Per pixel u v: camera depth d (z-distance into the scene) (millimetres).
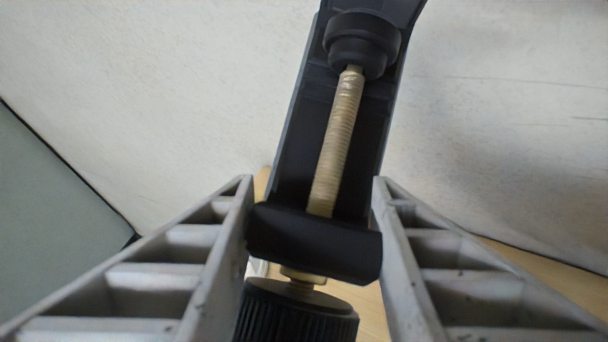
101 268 73
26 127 948
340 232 96
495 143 289
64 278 1145
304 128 135
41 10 477
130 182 896
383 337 338
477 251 80
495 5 215
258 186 471
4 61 686
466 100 273
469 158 314
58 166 1042
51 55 566
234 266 85
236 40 343
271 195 130
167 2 350
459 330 59
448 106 284
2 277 991
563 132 254
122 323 61
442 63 259
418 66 271
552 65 225
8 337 59
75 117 730
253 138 461
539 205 315
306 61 142
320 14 140
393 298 83
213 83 413
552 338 58
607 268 332
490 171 313
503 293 71
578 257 340
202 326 63
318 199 112
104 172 945
